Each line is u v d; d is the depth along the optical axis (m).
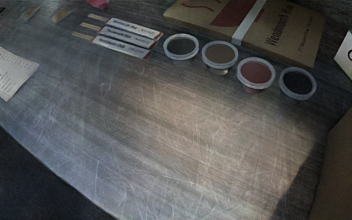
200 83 0.424
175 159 0.352
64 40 0.535
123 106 0.413
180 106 0.402
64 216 1.124
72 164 0.361
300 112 0.373
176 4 0.539
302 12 0.494
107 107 0.415
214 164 0.342
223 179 0.328
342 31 0.474
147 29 0.511
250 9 0.508
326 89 0.392
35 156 0.374
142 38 0.495
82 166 0.358
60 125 0.403
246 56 0.451
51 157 0.370
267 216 0.292
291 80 0.380
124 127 0.390
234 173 0.331
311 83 0.403
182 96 0.413
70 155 0.370
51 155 0.372
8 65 0.510
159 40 0.497
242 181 0.324
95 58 0.487
